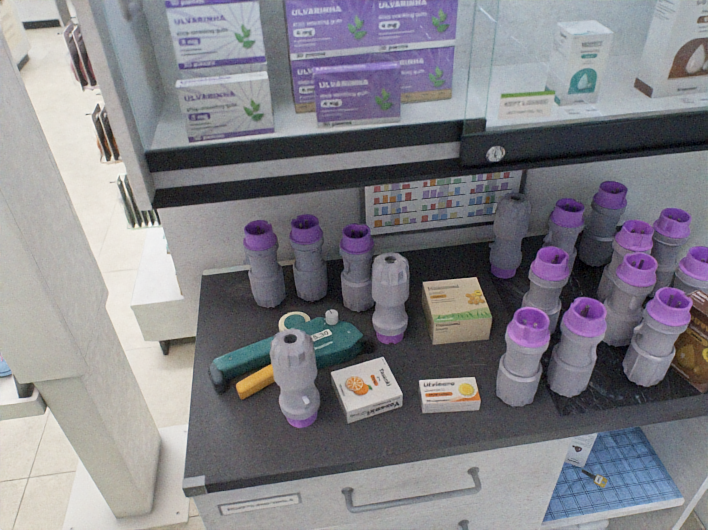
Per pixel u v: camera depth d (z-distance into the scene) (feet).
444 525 3.158
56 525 5.425
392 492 2.849
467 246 3.772
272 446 2.655
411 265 3.639
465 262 3.645
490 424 2.709
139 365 6.950
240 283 3.557
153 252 7.222
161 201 2.319
